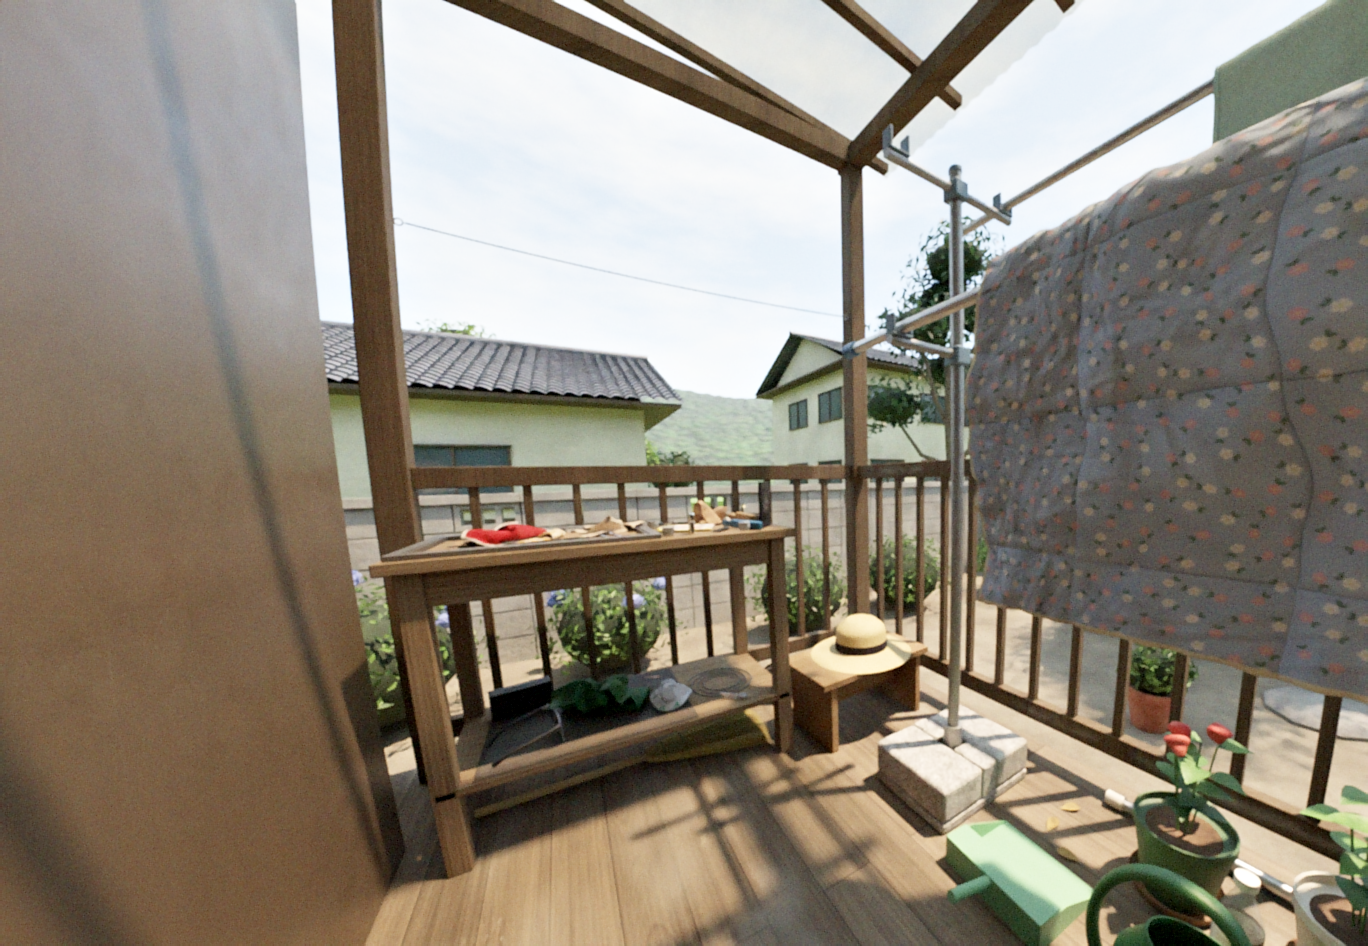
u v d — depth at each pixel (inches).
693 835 38.04
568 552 35.63
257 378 22.94
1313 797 29.47
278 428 24.57
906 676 60.47
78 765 12.59
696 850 36.36
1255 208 14.79
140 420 15.87
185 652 17.06
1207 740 76.61
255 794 19.92
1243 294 15.00
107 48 14.69
